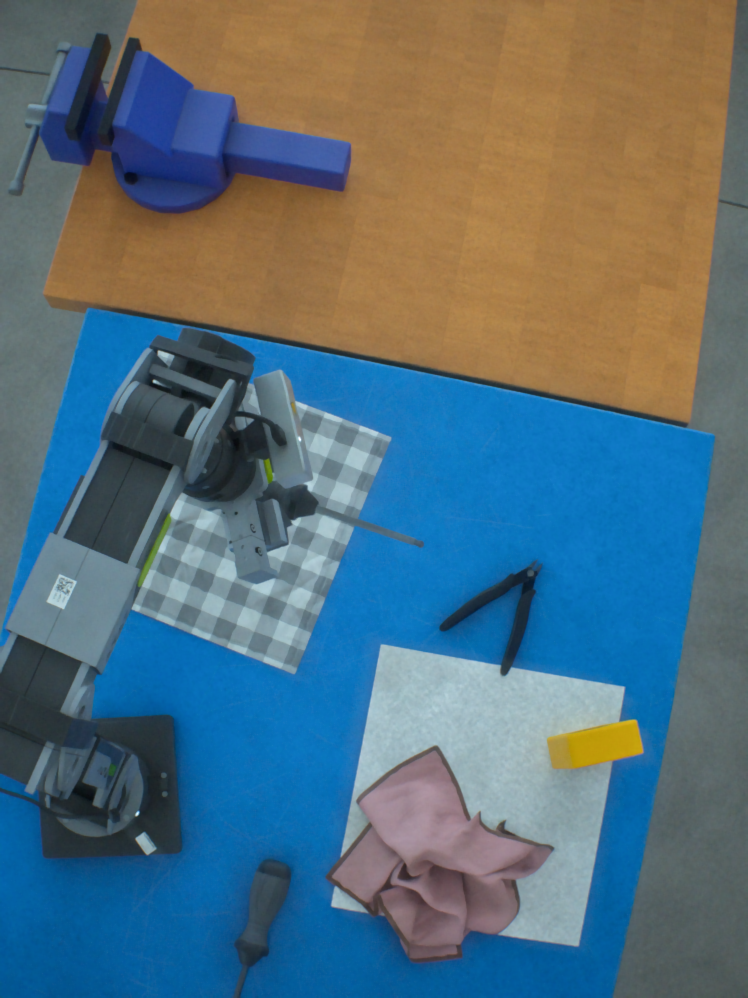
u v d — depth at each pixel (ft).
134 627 4.335
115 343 4.549
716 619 7.643
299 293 4.766
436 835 4.085
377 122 4.923
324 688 4.296
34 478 7.800
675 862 7.329
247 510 3.466
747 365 7.990
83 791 3.721
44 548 2.878
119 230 4.818
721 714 7.519
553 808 4.205
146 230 4.819
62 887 4.144
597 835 4.186
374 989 4.081
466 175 4.876
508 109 4.941
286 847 4.182
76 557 2.875
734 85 8.432
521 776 4.228
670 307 4.768
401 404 4.507
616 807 4.215
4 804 4.201
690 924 7.248
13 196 8.205
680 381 4.706
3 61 8.431
